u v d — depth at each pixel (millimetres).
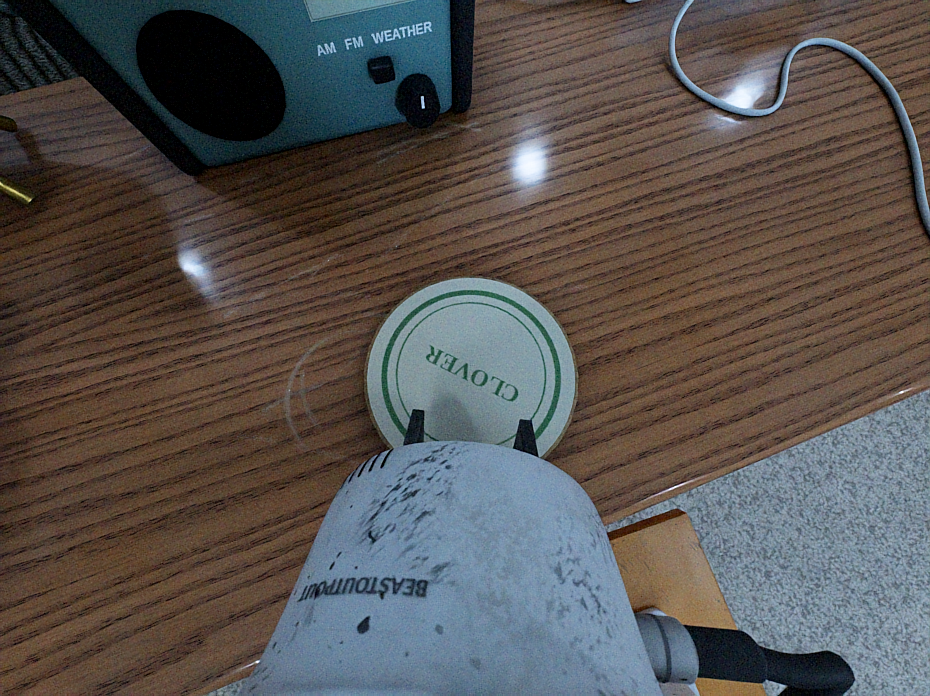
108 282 171
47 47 255
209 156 178
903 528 807
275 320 167
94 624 134
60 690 129
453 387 150
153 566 140
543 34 216
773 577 779
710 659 67
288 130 177
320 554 68
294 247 177
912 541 800
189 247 176
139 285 171
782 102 203
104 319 166
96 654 132
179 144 168
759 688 211
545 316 159
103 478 148
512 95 203
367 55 156
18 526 143
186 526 143
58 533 142
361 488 78
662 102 203
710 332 167
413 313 159
